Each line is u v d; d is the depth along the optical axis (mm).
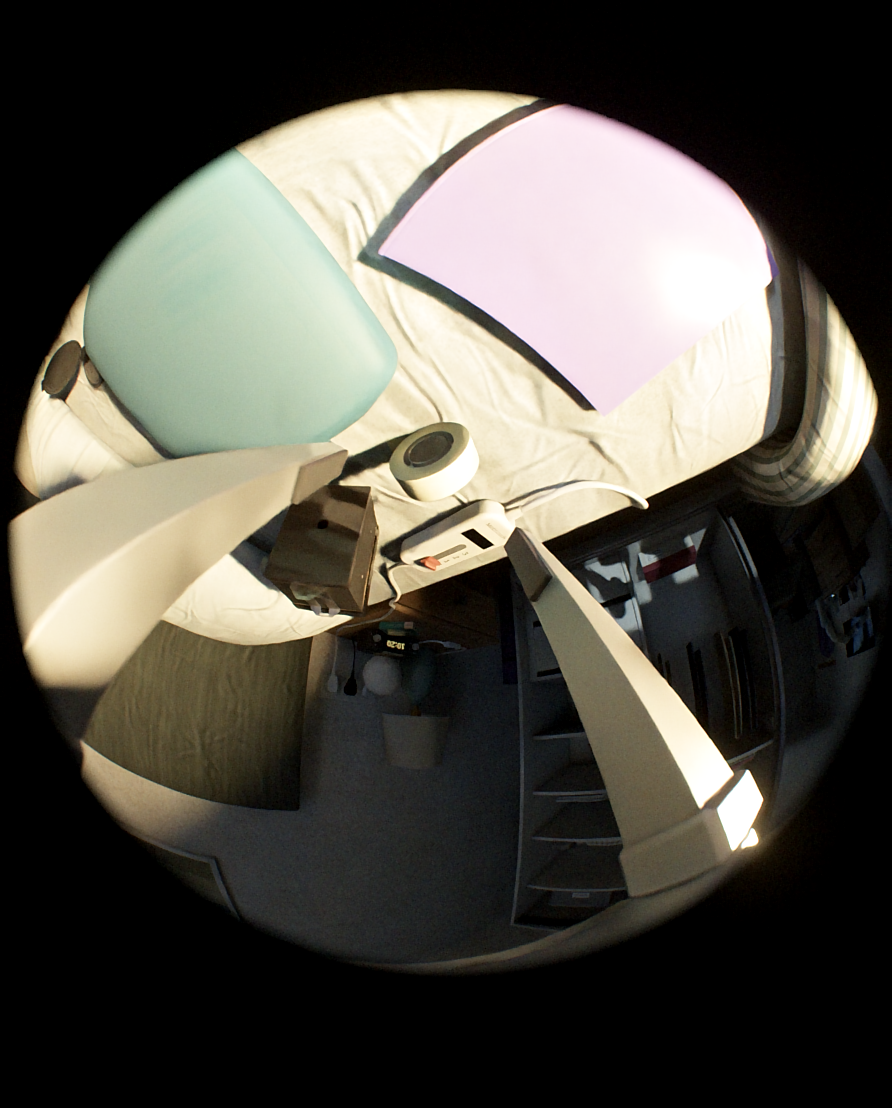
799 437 97
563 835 664
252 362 88
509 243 79
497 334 131
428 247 82
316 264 66
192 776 241
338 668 792
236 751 376
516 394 163
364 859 432
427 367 150
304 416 117
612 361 127
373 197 58
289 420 117
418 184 54
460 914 366
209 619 239
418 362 147
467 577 1042
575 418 175
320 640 786
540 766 1003
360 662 866
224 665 465
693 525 1036
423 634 742
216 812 243
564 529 289
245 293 61
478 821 848
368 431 188
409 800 708
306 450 61
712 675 952
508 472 221
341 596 197
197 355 75
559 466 213
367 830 526
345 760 643
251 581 252
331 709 704
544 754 1069
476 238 78
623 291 89
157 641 341
